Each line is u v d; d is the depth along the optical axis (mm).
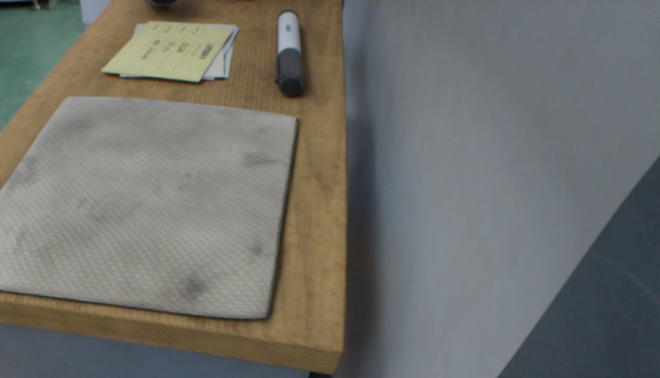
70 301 255
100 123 331
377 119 385
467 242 173
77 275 256
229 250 258
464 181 180
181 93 360
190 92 360
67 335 288
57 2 3238
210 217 274
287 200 289
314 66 381
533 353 110
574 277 96
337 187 295
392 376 256
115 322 253
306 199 289
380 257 325
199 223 271
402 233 273
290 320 243
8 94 2500
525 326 123
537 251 120
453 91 198
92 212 280
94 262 259
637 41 88
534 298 120
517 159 135
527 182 128
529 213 126
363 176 432
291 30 384
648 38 85
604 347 83
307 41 408
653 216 74
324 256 264
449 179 198
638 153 84
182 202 282
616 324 80
